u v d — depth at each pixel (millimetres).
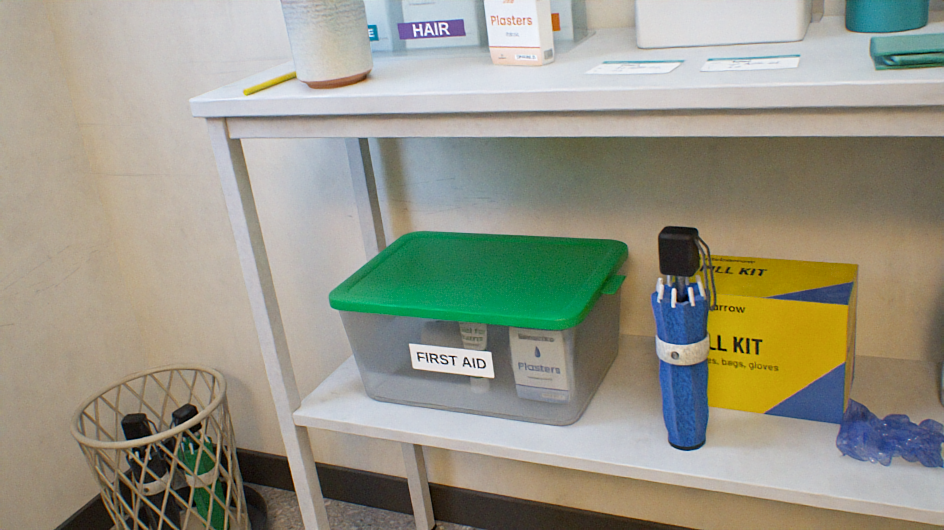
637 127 851
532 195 1290
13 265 1505
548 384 1125
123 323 1727
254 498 1702
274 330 1158
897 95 732
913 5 888
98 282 1668
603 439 1055
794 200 1139
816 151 1104
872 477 932
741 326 1029
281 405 1199
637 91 820
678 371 975
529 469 1494
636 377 1172
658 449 1024
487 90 883
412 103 921
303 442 1227
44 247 1558
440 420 1137
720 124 818
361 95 943
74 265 1617
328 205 1448
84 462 1659
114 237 1687
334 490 1695
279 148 1443
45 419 1578
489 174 1305
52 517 1601
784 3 901
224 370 1707
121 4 1460
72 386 1626
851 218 1118
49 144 1556
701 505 1381
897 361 1128
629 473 1008
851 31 929
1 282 1486
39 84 1531
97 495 1684
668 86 808
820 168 1110
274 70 1150
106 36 1500
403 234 1410
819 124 783
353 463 1662
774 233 1166
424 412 1159
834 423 1025
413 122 950
